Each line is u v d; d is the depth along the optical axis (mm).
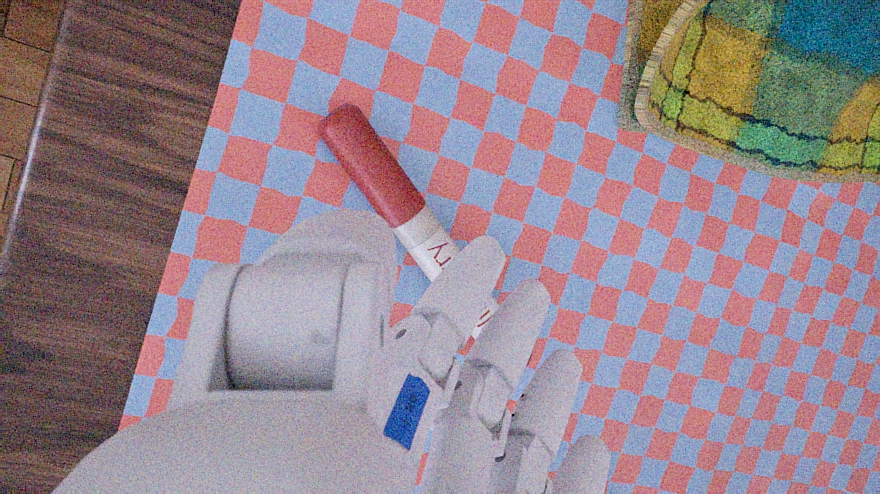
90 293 215
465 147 249
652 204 284
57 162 205
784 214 309
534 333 157
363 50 229
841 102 287
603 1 257
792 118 278
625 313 292
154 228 218
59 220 208
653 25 263
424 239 233
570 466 158
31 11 623
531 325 157
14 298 208
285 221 232
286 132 226
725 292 308
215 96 217
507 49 247
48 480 222
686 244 295
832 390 349
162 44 209
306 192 232
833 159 304
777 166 291
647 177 281
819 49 270
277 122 224
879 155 319
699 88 271
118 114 208
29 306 210
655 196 283
